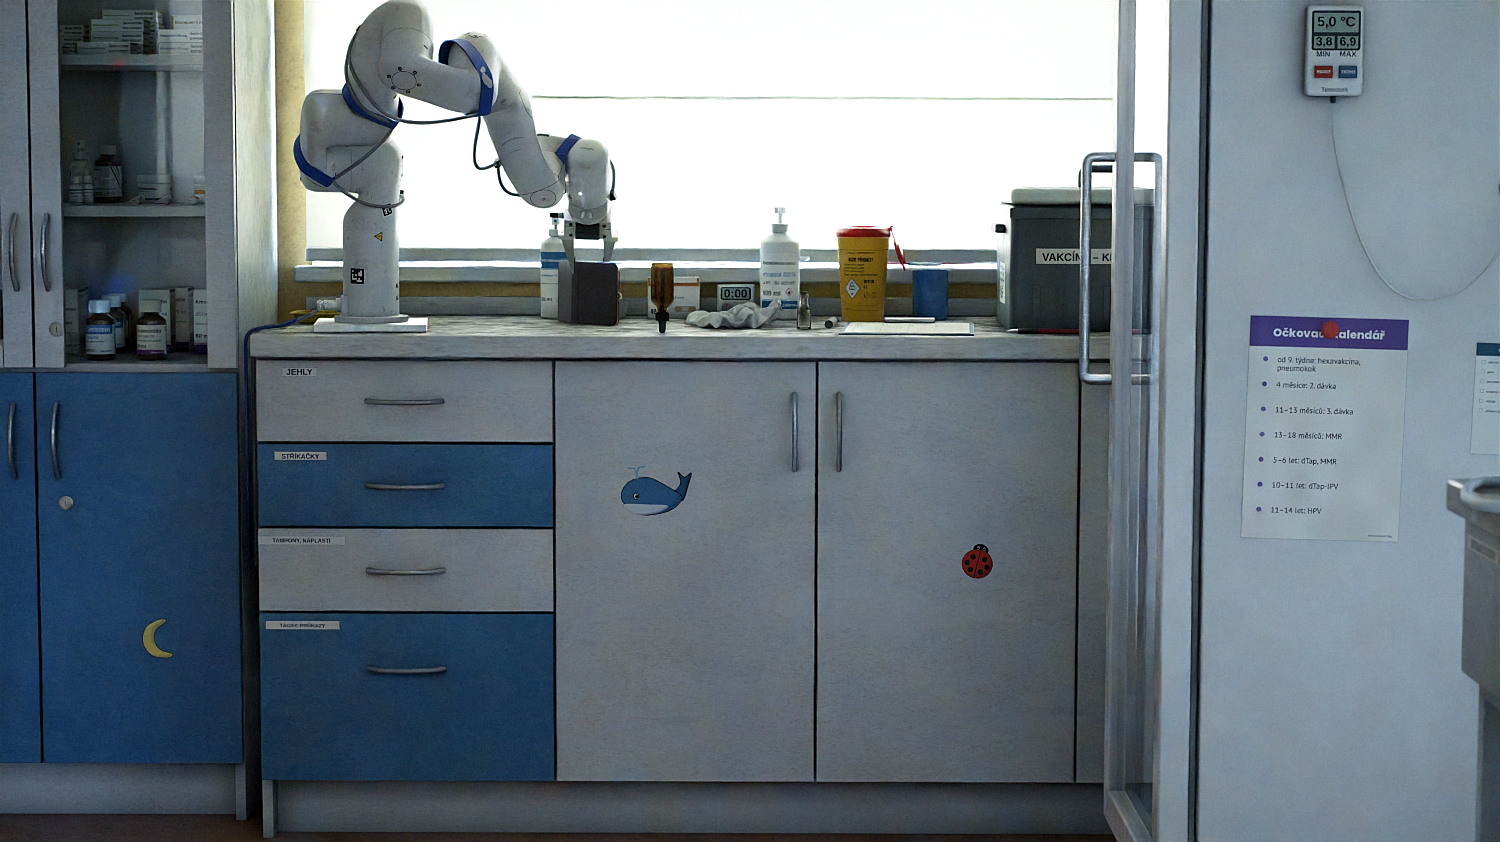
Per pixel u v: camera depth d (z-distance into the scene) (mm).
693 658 4820
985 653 4818
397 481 4792
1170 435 3809
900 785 4904
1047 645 4817
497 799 4907
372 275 4832
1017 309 4874
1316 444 3807
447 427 4784
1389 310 3791
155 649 4951
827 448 4786
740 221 5310
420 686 4825
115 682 4956
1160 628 3835
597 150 4843
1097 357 4750
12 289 4893
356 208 4828
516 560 4805
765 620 4814
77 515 4929
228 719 4962
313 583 4809
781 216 5169
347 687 4825
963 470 4789
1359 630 3831
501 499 4795
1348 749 3846
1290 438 3806
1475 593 2645
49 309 4896
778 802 4907
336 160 4803
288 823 4911
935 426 4783
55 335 4899
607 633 4816
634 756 4836
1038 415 4781
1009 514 4796
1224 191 3777
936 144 5296
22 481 4924
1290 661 3835
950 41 5280
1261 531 3818
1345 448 3808
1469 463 3810
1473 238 3782
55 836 4875
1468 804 3853
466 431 4784
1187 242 3785
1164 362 3802
